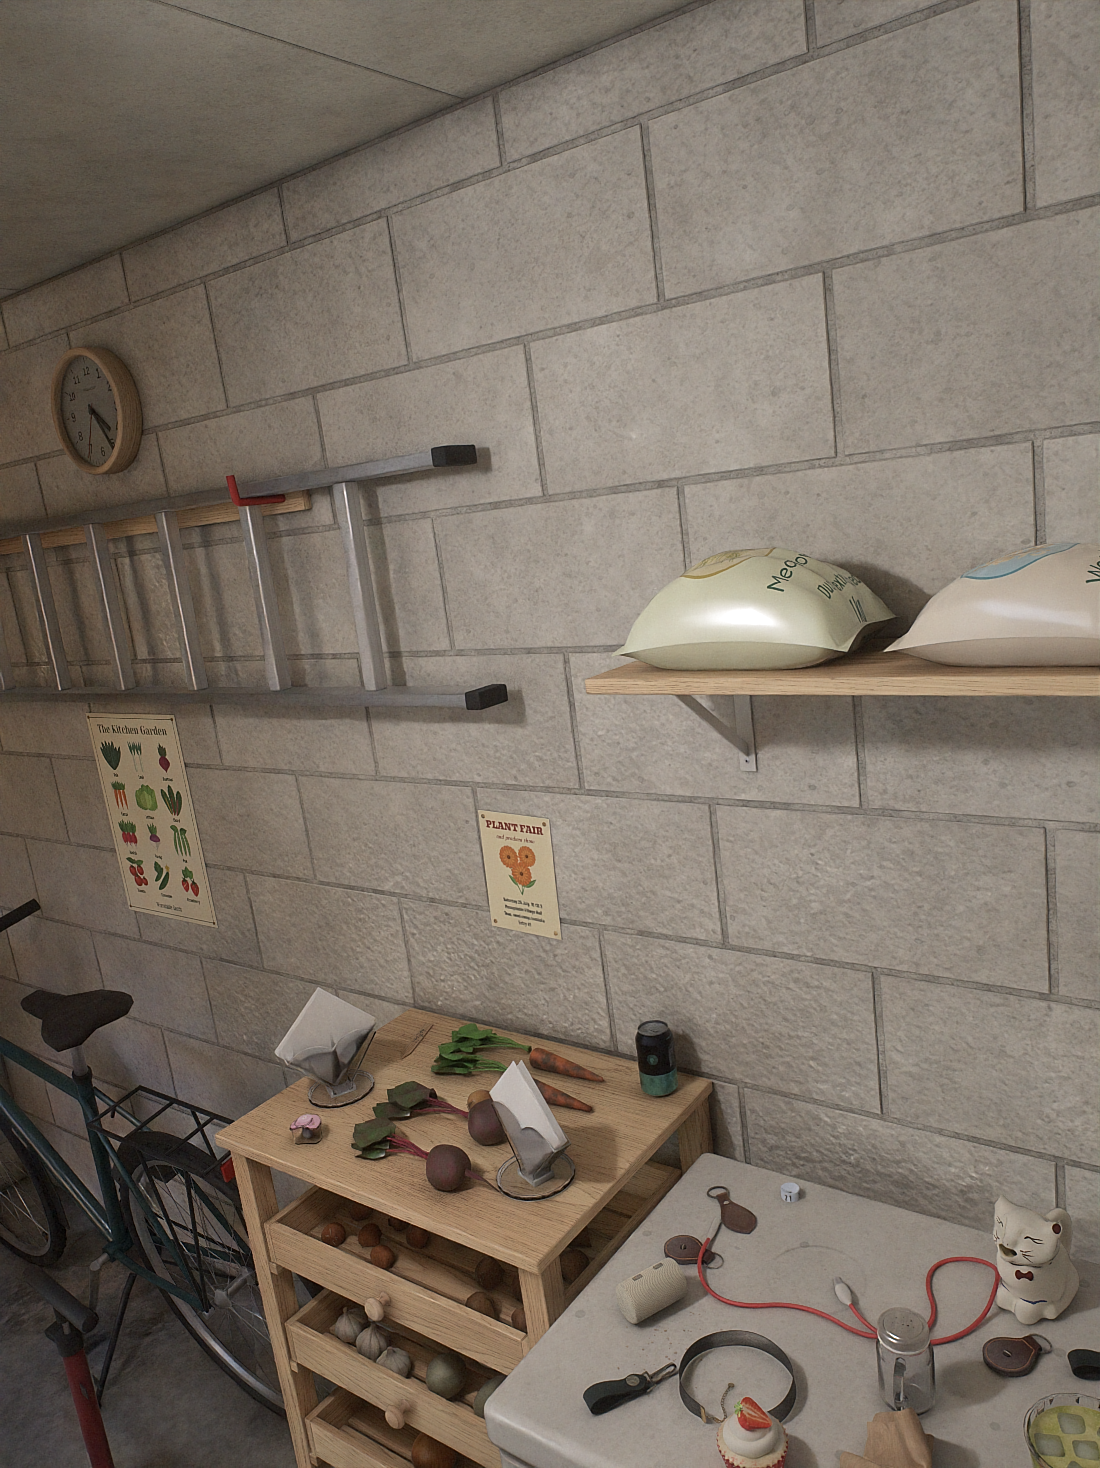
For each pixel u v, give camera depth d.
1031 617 1.045
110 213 1.800
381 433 1.752
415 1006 2.063
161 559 2.177
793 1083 1.595
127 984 2.686
